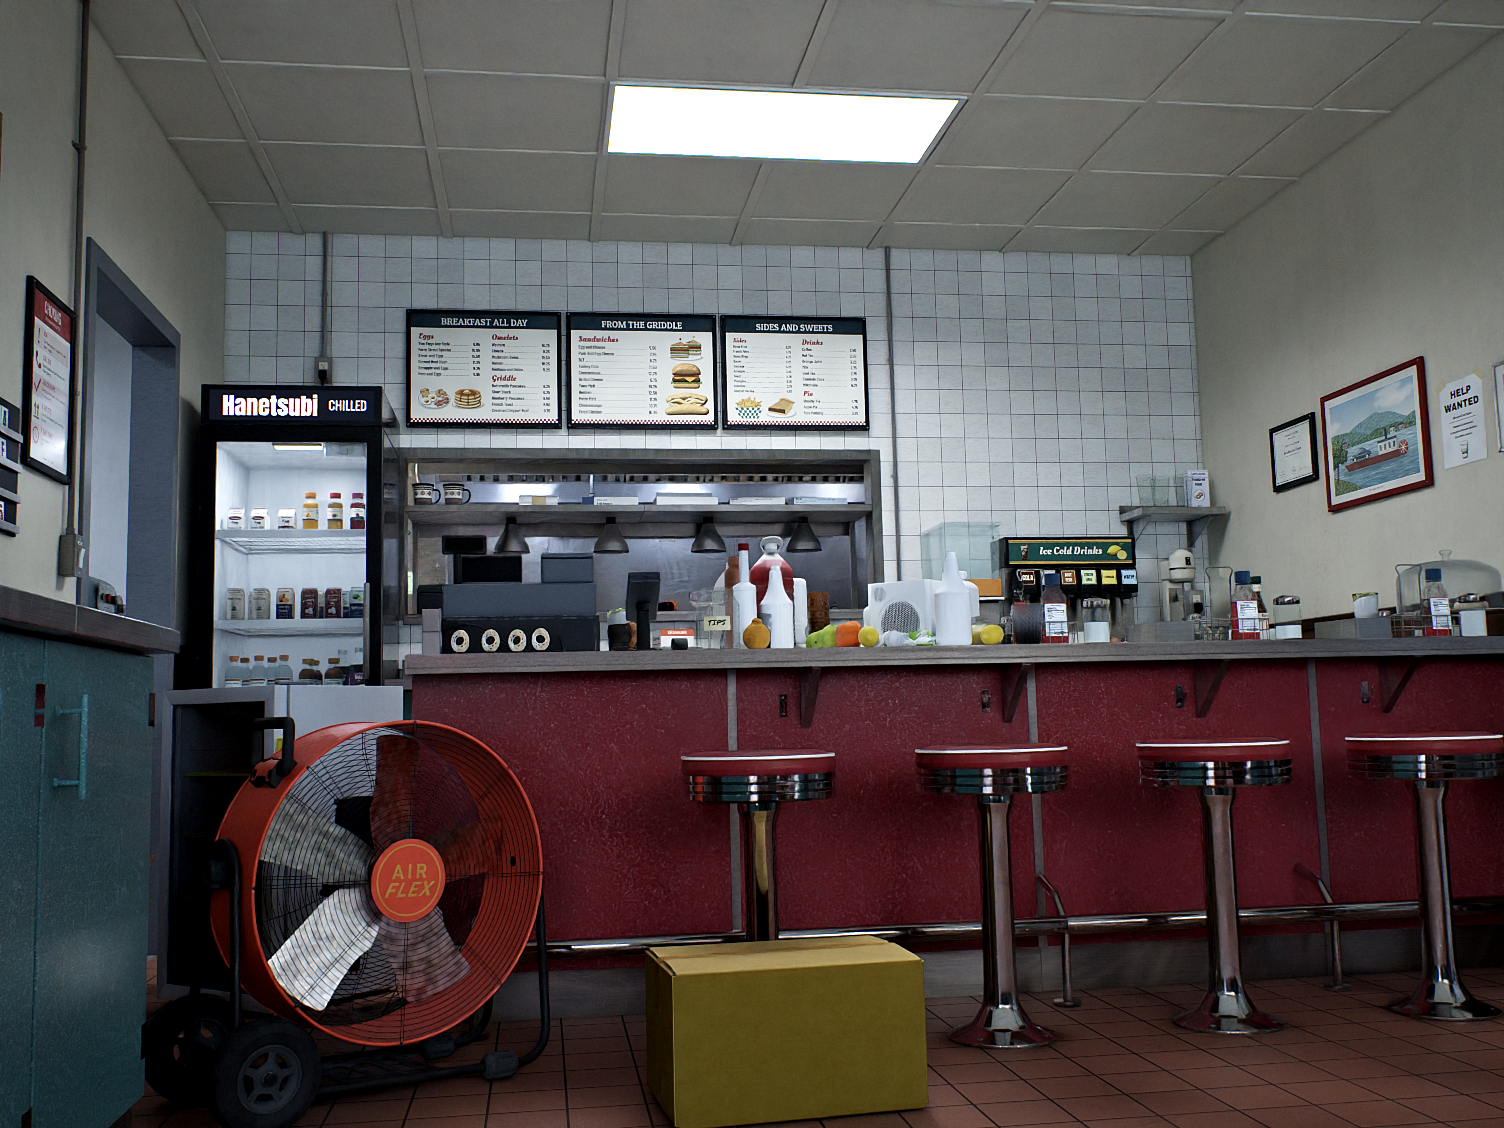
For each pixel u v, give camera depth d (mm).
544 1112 2692
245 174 5252
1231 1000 3267
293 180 5321
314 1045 2630
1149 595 6252
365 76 4487
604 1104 2738
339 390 5134
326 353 5823
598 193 5503
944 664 3781
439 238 5966
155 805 4778
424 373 5855
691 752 3655
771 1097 2574
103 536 5630
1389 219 4955
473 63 4417
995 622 5712
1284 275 5654
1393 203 4931
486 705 3592
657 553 9104
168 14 4071
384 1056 3022
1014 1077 2866
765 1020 2588
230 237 5838
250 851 2714
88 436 3990
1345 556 5240
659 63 4448
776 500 6248
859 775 3713
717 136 4983
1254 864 3845
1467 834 3947
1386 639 3772
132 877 2263
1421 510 4788
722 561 9161
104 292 4331
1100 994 3686
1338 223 5271
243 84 4522
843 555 9284
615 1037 3320
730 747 3668
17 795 1768
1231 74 4623
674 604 6082
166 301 4890
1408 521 4860
